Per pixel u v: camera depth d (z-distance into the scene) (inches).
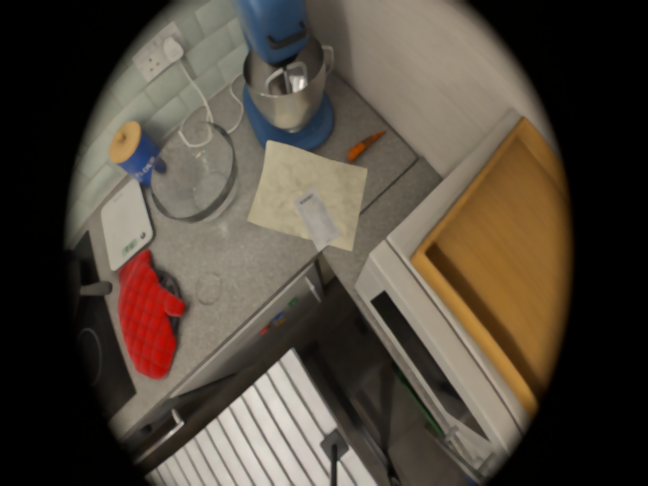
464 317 9.73
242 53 27.89
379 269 11.66
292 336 55.79
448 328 10.60
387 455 44.77
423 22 15.68
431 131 21.78
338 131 26.18
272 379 25.05
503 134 12.78
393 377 51.87
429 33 15.87
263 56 16.60
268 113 20.61
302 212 24.07
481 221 11.39
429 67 17.80
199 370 23.71
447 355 10.32
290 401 23.95
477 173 12.28
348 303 56.63
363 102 26.95
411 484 45.85
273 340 44.71
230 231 24.25
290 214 24.15
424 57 17.62
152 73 21.82
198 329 22.05
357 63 25.00
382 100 25.25
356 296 21.67
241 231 24.15
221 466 22.70
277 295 23.65
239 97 28.71
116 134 22.31
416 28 16.52
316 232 23.43
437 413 18.71
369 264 12.72
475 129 17.44
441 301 10.85
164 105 25.67
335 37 25.29
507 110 14.15
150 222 25.39
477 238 11.20
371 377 52.27
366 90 26.55
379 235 22.90
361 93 27.67
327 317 56.23
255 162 26.04
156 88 23.56
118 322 22.82
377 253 11.73
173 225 25.01
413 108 22.07
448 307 10.54
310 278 29.35
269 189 25.04
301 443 22.85
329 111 25.40
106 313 22.93
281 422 23.50
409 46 18.16
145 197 26.30
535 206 11.33
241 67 29.20
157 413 23.40
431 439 47.87
